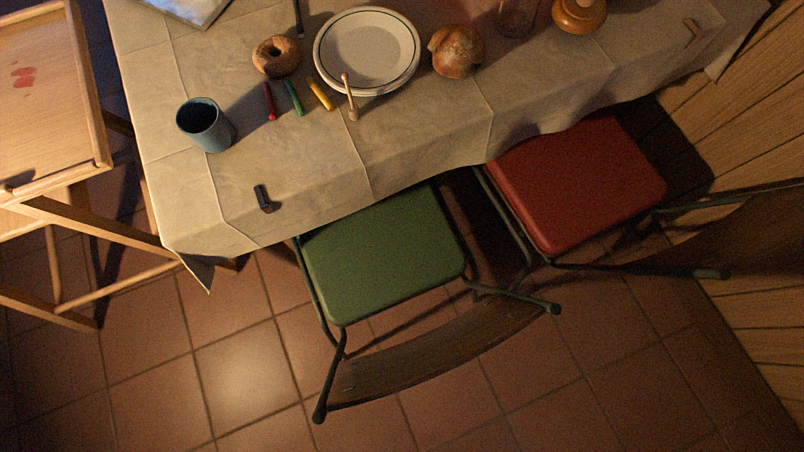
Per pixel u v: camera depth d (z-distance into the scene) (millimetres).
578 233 876
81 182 895
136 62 697
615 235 1344
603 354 1225
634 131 1184
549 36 692
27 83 707
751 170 898
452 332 586
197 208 605
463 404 1189
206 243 641
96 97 698
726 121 909
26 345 1277
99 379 1239
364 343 1252
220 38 709
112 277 1342
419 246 876
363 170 634
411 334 1258
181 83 680
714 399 1176
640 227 1308
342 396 472
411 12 717
